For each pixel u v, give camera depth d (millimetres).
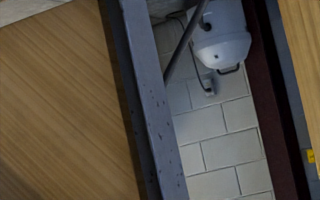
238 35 4856
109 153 586
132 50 552
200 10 663
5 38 625
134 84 590
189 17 4969
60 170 604
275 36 5306
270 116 5063
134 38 558
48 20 608
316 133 1254
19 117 620
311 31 1255
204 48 4875
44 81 610
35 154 614
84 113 595
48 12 608
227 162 5461
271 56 5310
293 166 5253
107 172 587
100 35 588
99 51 589
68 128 601
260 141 5365
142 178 585
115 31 596
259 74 5092
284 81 5284
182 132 5602
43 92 610
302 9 1261
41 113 611
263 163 5352
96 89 590
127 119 587
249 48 5118
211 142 5510
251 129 5386
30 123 616
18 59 620
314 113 1255
